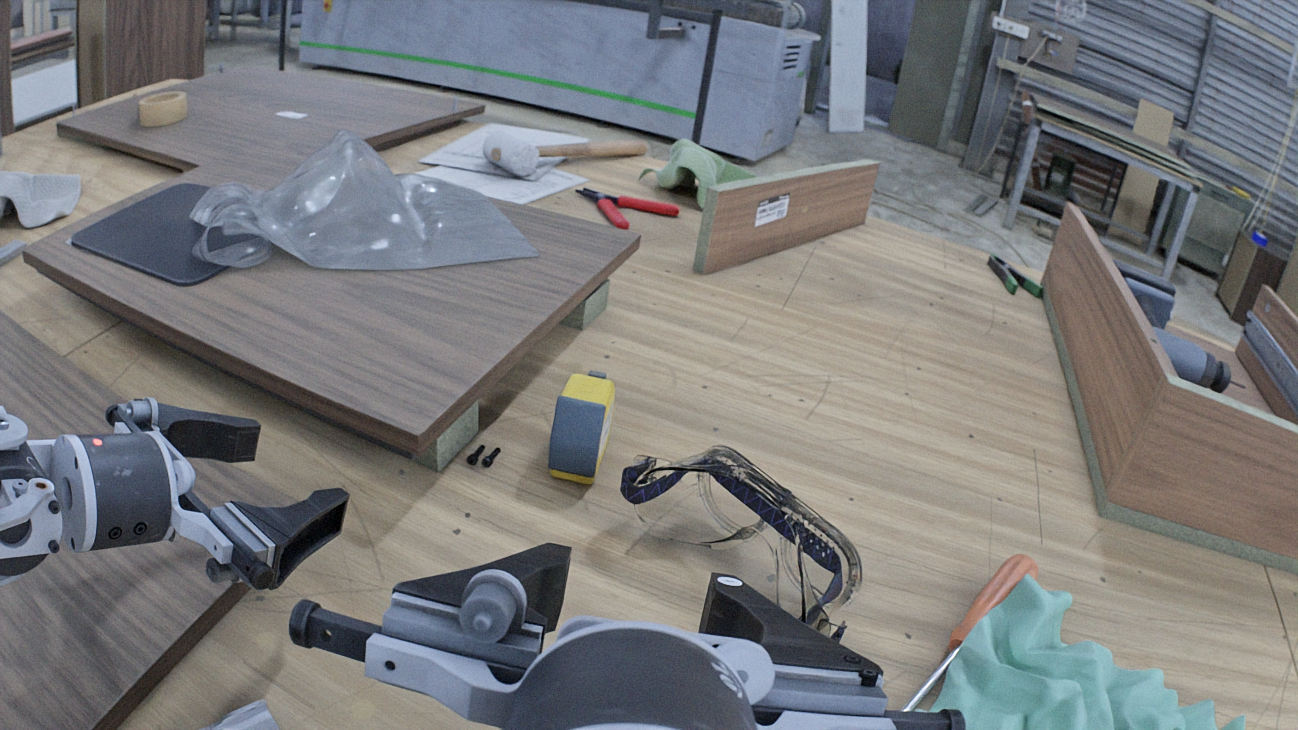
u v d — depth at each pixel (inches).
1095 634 19.13
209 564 11.91
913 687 17.26
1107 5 174.30
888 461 25.71
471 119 164.94
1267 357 35.15
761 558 20.85
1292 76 150.35
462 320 24.07
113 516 10.49
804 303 35.77
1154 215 193.72
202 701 13.35
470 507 20.84
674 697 4.93
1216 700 16.54
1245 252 137.89
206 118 47.35
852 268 40.72
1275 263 128.75
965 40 198.49
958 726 6.80
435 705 15.06
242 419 16.34
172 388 22.66
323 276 25.31
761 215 38.23
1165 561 22.31
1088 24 180.57
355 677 15.19
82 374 21.05
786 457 25.13
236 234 27.05
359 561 18.27
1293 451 20.13
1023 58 195.10
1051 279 41.05
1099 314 30.61
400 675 6.47
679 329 31.67
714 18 133.06
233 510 12.29
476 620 6.50
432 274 26.56
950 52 202.66
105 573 14.66
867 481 24.57
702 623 10.11
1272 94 156.31
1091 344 30.83
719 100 153.94
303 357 20.84
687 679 5.32
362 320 23.14
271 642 15.37
